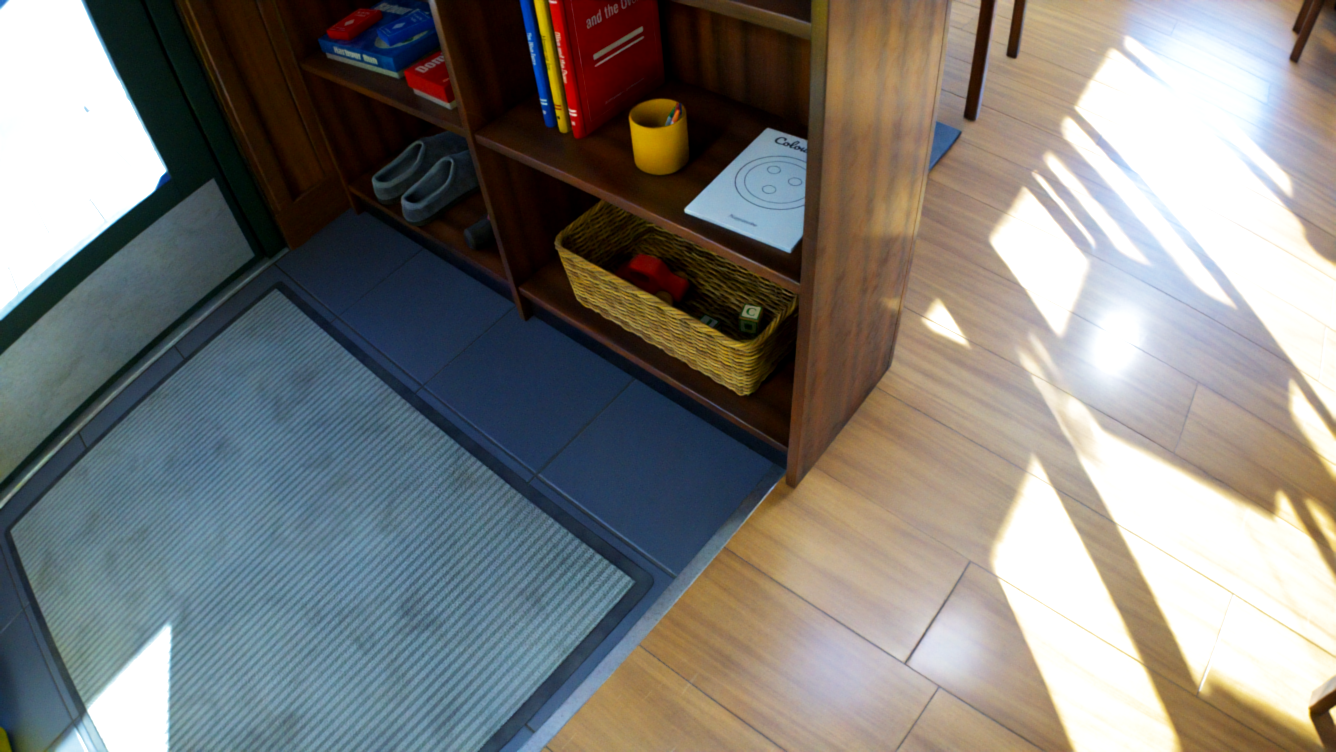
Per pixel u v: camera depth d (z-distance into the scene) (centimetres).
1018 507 112.4
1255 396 119.3
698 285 133.9
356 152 162.9
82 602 112.1
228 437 133.4
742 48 104.7
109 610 111.1
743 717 97.3
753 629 105.1
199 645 107.0
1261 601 95.6
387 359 142.9
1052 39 203.6
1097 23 211.3
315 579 113.9
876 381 128.2
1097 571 103.9
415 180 158.9
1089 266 143.1
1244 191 156.0
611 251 136.6
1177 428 117.4
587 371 136.7
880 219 92.8
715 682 100.8
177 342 152.3
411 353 143.1
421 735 97.7
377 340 146.1
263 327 151.0
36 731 96.4
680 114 97.6
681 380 122.4
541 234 136.9
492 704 100.3
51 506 125.9
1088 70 191.8
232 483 126.7
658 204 98.1
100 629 108.7
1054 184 159.8
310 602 111.4
